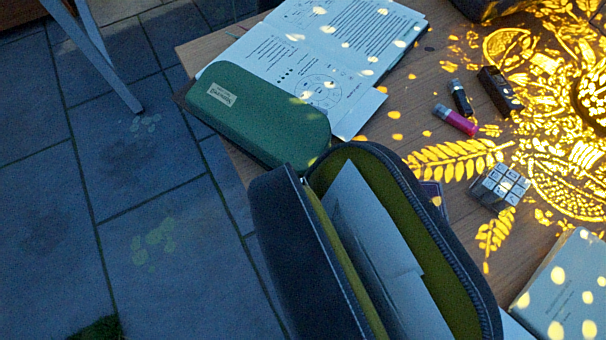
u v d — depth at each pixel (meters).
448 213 0.343
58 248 1.103
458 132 0.389
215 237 1.095
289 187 0.211
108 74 1.129
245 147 0.373
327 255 0.187
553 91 0.410
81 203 1.177
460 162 0.370
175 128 1.312
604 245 0.304
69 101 1.404
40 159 1.274
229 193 1.168
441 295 0.222
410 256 0.226
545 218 0.336
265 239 0.196
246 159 0.385
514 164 0.366
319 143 0.337
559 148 0.373
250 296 1.004
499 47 0.449
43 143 1.307
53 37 1.602
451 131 0.390
